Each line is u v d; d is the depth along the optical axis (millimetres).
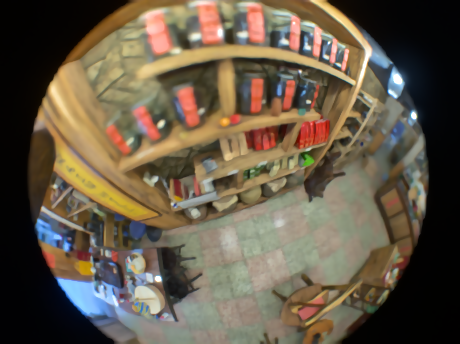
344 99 591
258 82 458
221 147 968
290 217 1714
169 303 622
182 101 446
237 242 1601
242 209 1880
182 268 1397
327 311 266
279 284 1154
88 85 199
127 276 705
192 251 1554
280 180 1435
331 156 1369
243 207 1787
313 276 1098
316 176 1589
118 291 548
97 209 1039
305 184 1957
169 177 1086
